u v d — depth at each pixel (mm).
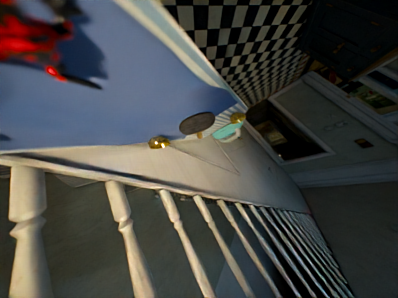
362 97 4732
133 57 106
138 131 254
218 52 810
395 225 938
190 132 384
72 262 515
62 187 640
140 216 791
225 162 698
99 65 102
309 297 1386
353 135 1619
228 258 319
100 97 133
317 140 1864
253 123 4959
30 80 93
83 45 85
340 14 659
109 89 128
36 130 144
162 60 119
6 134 133
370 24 594
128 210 238
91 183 732
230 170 656
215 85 199
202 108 266
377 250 855
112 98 141
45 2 60
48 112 125
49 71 86
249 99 1951
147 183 286
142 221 780
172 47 111
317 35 858
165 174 350
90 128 180
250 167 967
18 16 52
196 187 401
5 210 490
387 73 905
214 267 895
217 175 543
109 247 613
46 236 514
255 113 3189
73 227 577
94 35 82
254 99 2047
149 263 673
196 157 519
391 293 656
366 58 724
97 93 127
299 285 1406
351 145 1644
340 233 1067
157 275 663
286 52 1107
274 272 1273
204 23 604
